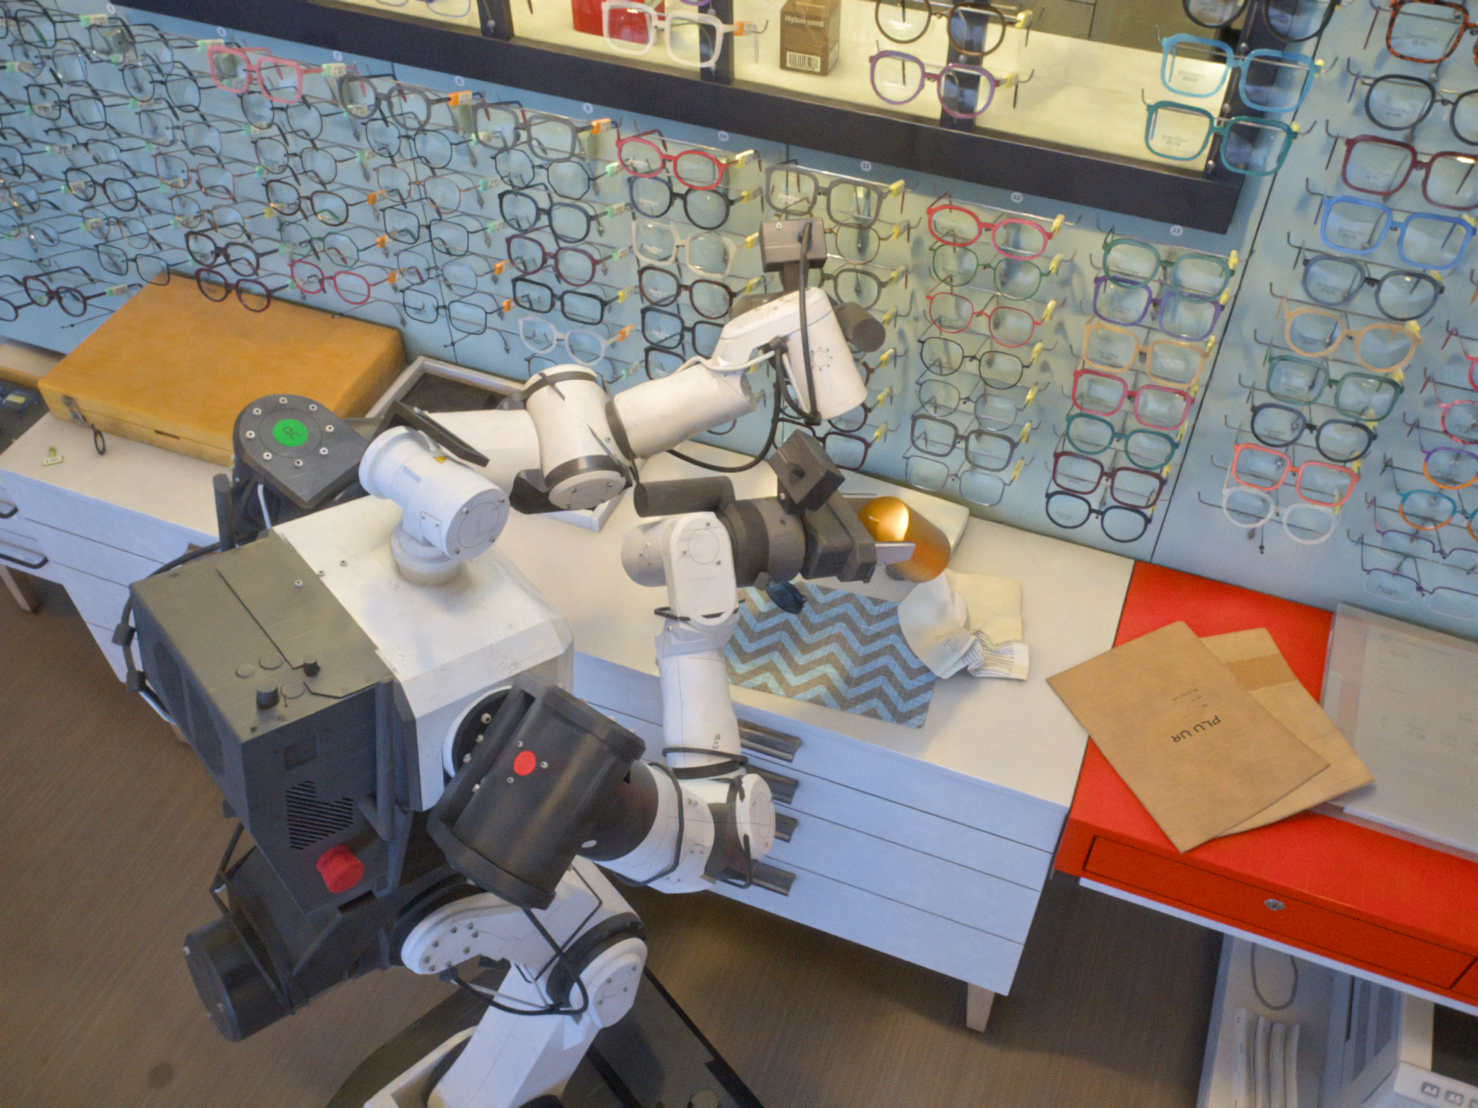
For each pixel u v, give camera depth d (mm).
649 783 1075
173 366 2023
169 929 2301
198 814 2454
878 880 1887
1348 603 1780
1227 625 1780
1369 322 1484
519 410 1338
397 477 1054
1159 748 1639
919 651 1740
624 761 1005
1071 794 1604
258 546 1103
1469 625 1731
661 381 1345
